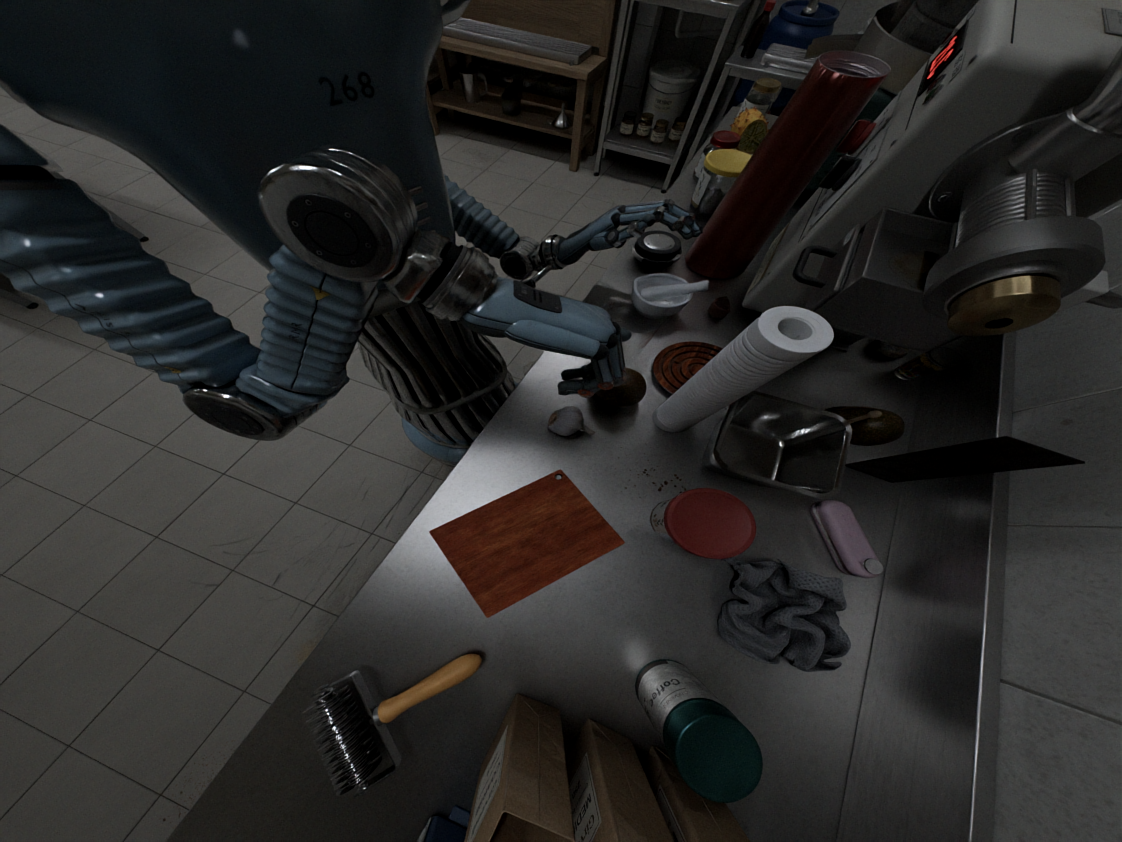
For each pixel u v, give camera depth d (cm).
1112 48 25.6
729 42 165.3
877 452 48.5
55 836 84.3
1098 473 31.4
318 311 22.3
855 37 57.8
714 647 38.1
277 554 111.8
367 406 134.6
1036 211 24.1
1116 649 25.3
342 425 131.0
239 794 31.9
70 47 16.7
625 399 44.3
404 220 18.6
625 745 33.0
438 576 40.0
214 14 18.0
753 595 37.9
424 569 40.2
